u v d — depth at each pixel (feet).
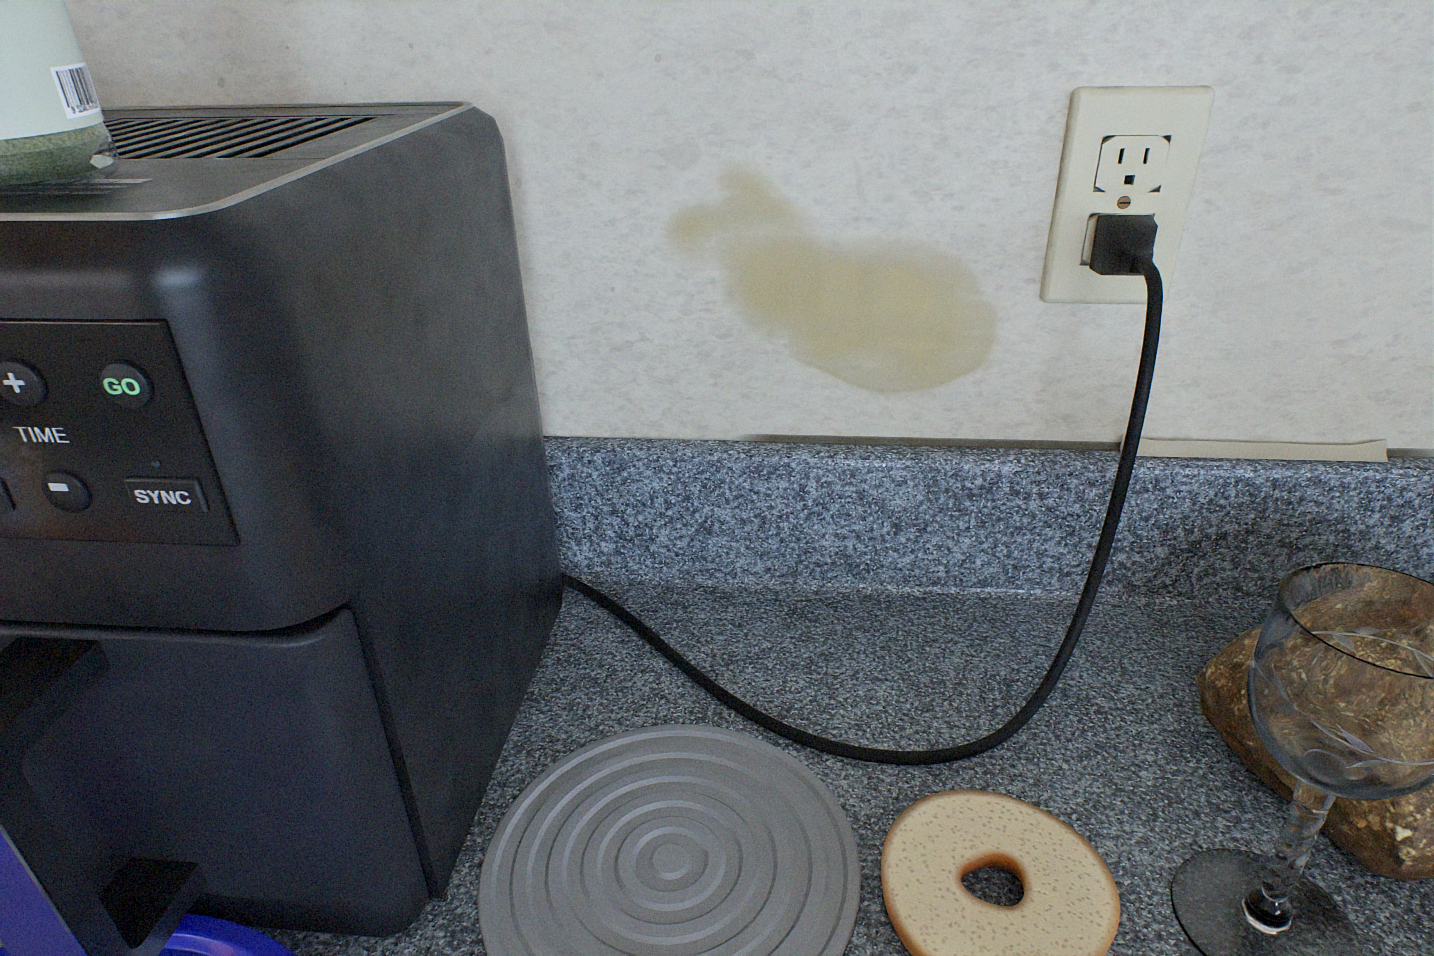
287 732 1.079
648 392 1.917
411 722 1.207
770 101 1.617
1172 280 1.694
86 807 1.188
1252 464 1.797
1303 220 1.620
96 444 0.897
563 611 1.981
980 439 1.886
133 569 0.976
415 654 1.214
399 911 1.248
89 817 1.197
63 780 1.166
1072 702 1.697
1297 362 1.743
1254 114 1.547
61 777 1.163
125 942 1.092
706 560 2.029
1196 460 1.813
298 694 1.046
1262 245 1.647
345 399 1.014
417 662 1.221
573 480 1.964
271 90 1.698
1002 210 1.665
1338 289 1.671
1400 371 1.731
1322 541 1.848
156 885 1.191
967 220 1.680
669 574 2.058
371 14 1.616
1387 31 1.470
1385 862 1.316
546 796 1.520
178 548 0.955
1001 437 1.882
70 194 0.936
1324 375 1.750
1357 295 1.672
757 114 1.629
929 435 1.897
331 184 1.011
